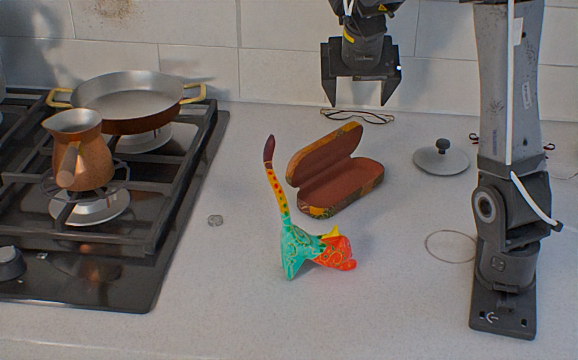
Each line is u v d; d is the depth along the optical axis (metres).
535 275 0.844
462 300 0.832
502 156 0.765
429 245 0.921
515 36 0.728
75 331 0.781
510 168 0.758
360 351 0.761
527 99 0.765
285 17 1.182
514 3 0.713
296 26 1.189
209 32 1.212
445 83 1.215
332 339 0.776
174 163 1.047
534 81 0.764
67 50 1.260
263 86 1.257
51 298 0.815
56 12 1.222
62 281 0.840
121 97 1.168
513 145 0.764
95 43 1.247
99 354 0.766
